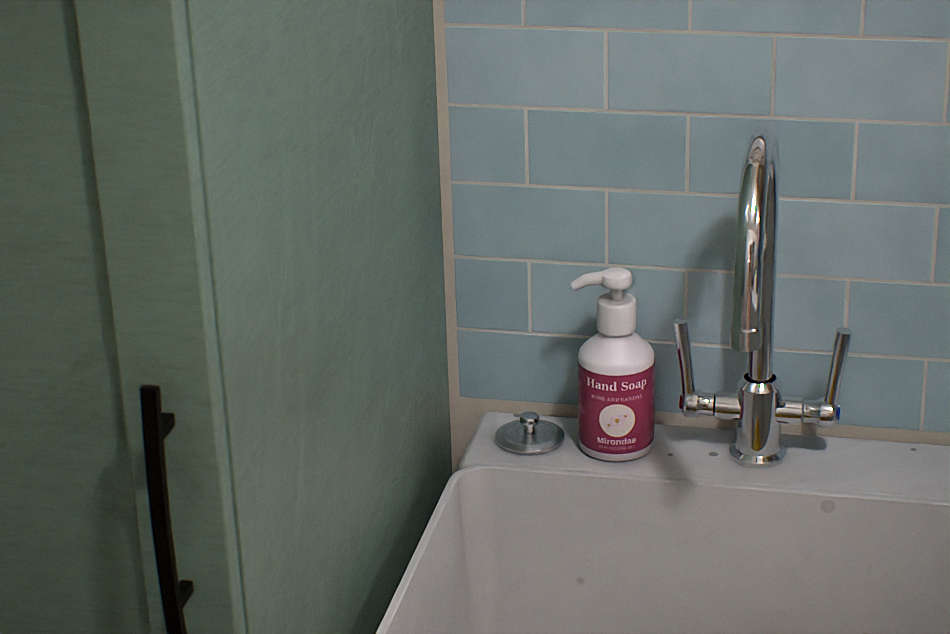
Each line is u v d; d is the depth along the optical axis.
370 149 1.537
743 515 1.739
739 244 1.498
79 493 1.276
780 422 1.755
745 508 1.736
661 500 1.752
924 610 1.734
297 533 1.405
